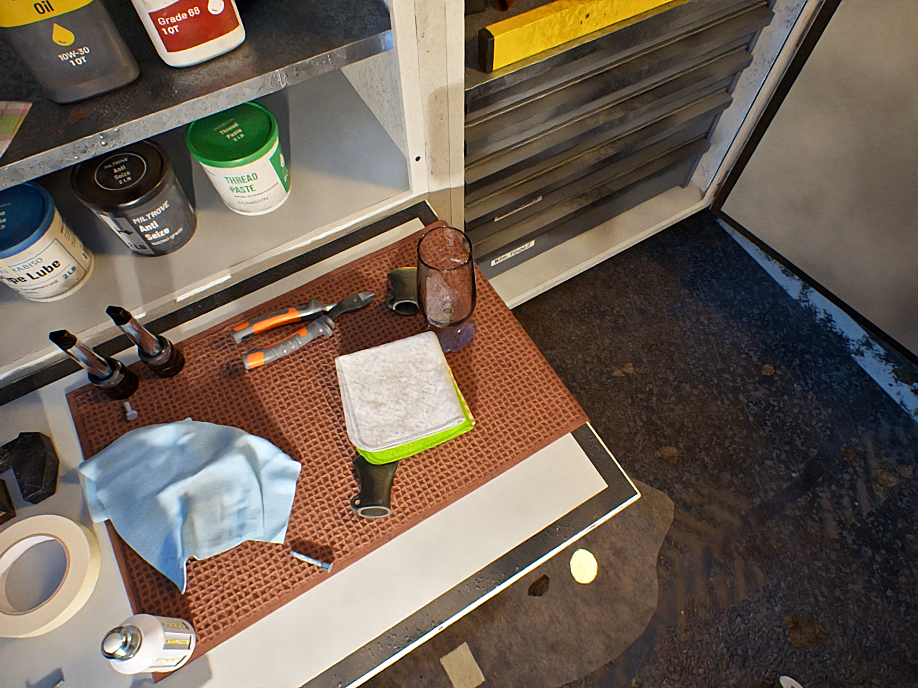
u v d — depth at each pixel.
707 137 1.465
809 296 2.106
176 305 0.835
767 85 1.273
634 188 1.479
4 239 0.721
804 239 1.430
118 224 0.783
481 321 0.818
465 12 0.934
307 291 0.834
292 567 0.663
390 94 0.881
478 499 0.706
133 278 0.837
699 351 1.993
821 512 1.749
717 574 1.661
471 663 1.543
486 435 0.741
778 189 1.403
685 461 1.812
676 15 0.980
